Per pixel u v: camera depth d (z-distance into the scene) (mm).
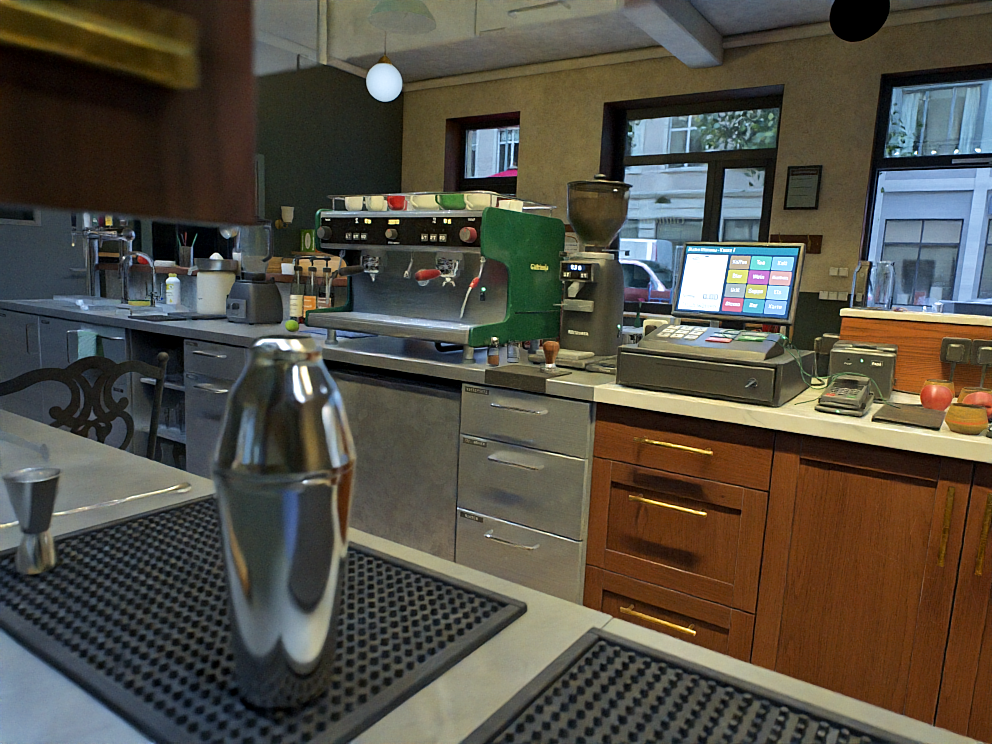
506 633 557
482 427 2019
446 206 2169
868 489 1489
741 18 5388
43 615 547
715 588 1693
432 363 2095
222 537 424
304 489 406
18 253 4714
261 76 6291
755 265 1885
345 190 7293
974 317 1838
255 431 402
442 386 2186
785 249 1850
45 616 545
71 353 3354
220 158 236
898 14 5083
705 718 455
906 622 1474
